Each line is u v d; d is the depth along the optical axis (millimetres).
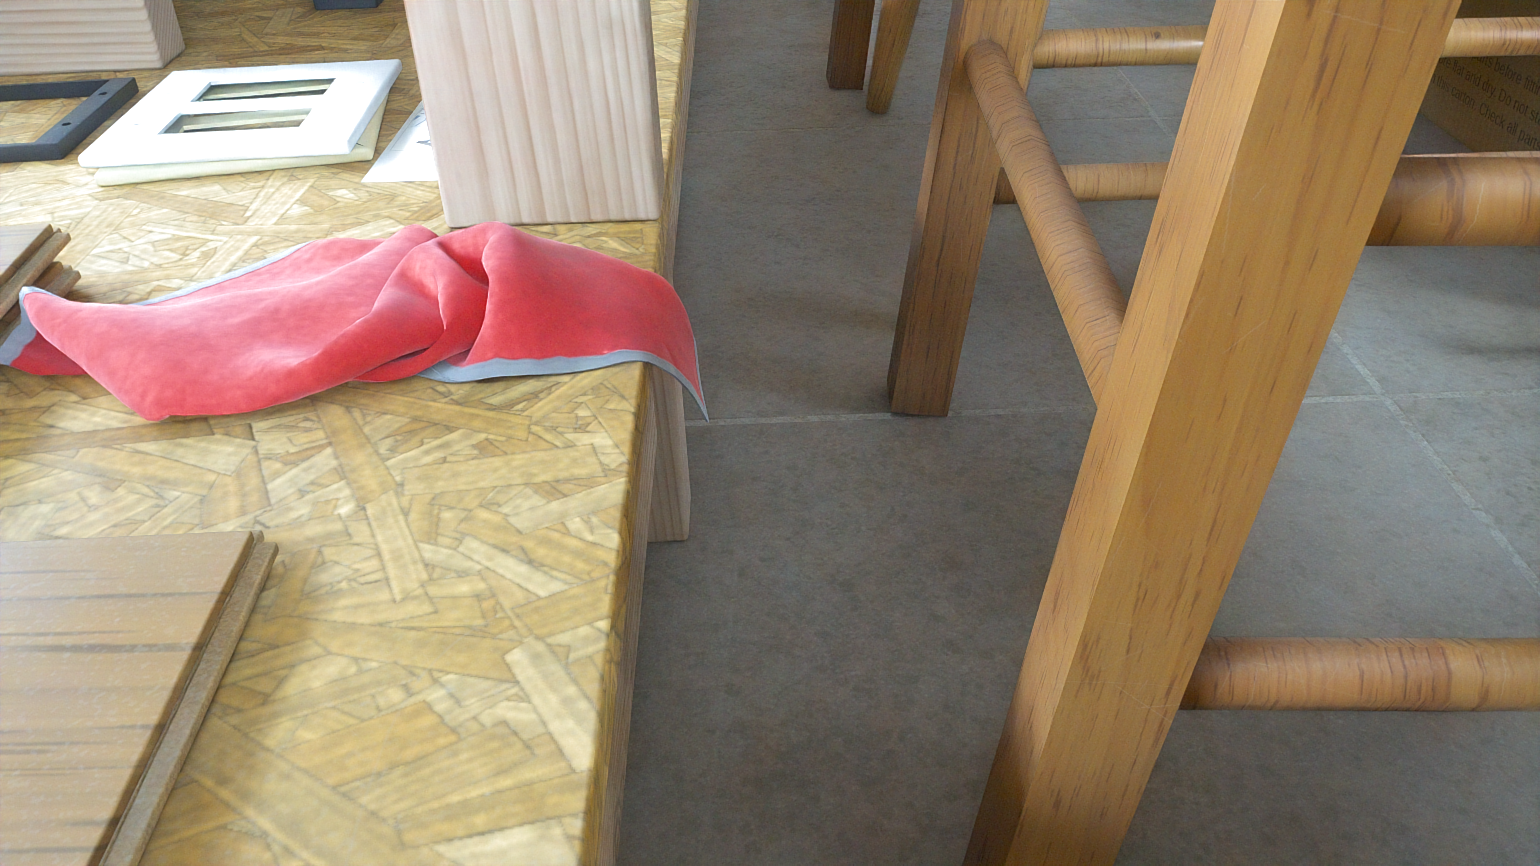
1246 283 250
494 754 269
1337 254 246
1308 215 242
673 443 562
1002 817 366
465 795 259
